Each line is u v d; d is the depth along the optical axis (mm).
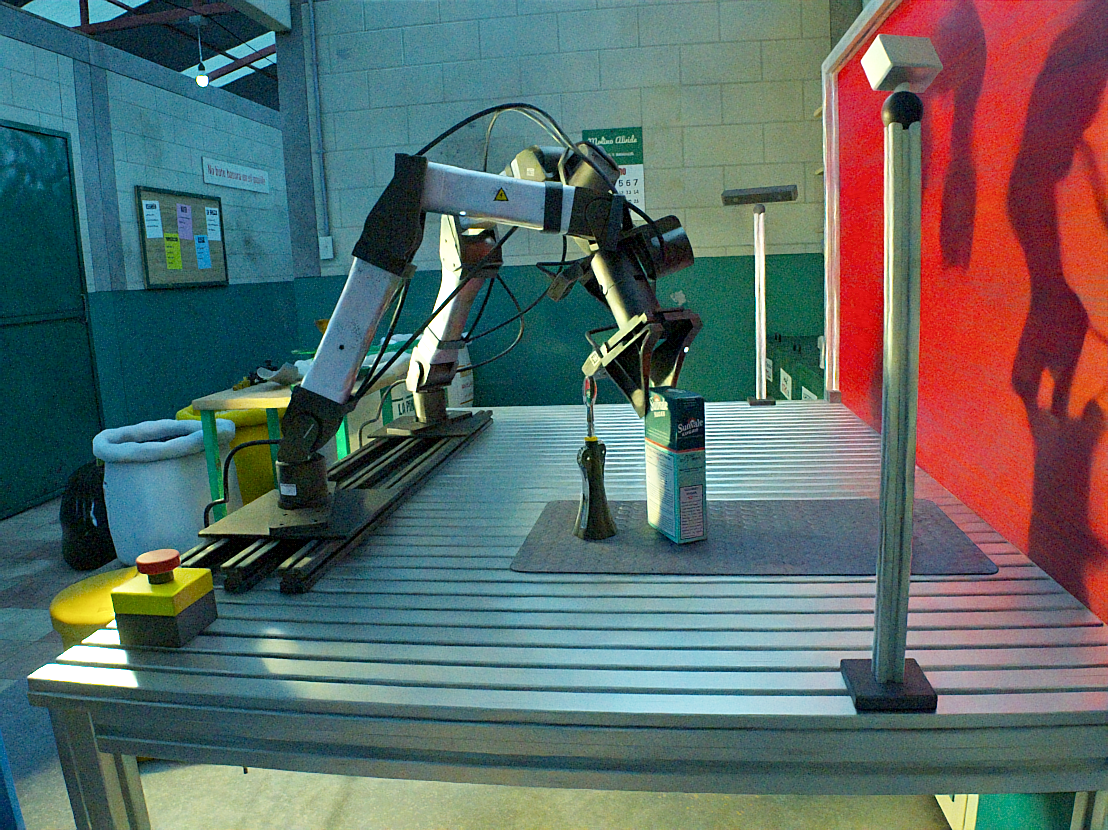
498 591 823
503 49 3903
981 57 901
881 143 1370
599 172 952
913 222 518
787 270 3943
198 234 5885
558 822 1593
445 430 1504
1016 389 852
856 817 1546
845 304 1719
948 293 1064
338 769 635
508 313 4142
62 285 4425
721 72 3807
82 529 3099
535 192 953
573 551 924
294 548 955
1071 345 723
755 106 3818
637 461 1345
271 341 7096
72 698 650
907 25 1177
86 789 688
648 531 981
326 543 904
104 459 2409
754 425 1595
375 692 628
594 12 3822
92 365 4672
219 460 2343
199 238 5897
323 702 618
